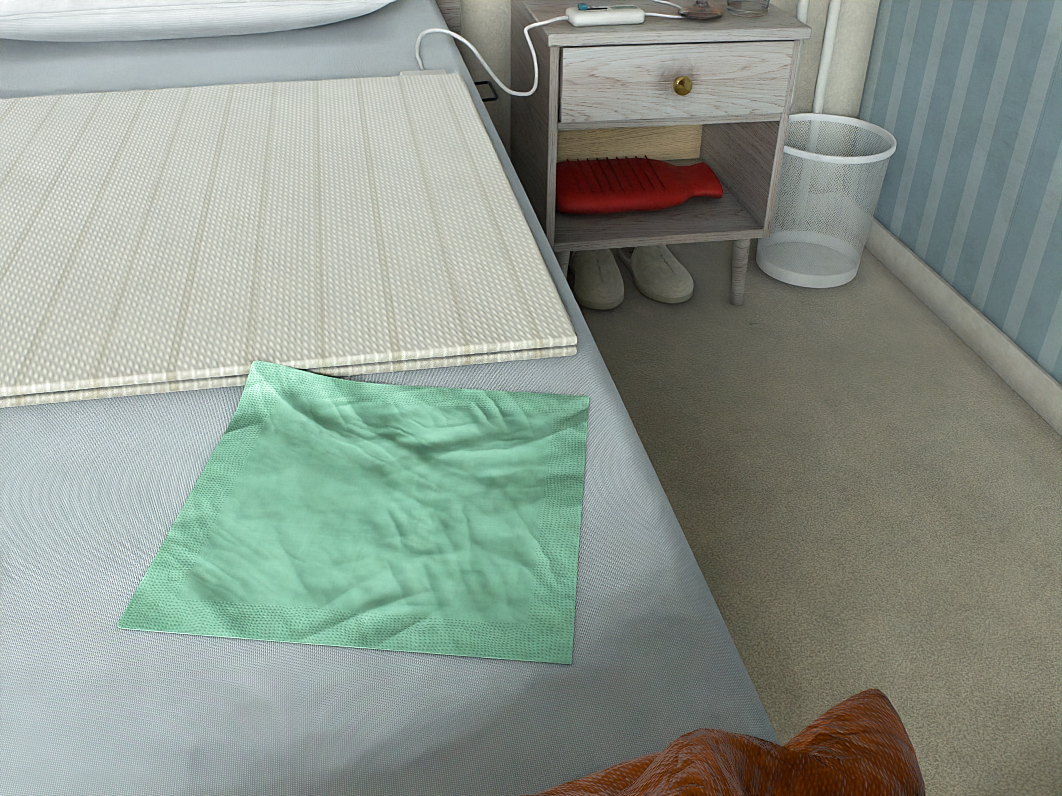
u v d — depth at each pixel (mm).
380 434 620
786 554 1360
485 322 708
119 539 539
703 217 1860
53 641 477
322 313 716
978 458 1545
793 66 1652
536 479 586
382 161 966
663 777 330
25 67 1289
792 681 1178
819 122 2108
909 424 1619
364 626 488
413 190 907
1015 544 1380
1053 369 1615
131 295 736
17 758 421
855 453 1552
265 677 462
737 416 1632
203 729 437
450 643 480
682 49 1584
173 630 484
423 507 563
